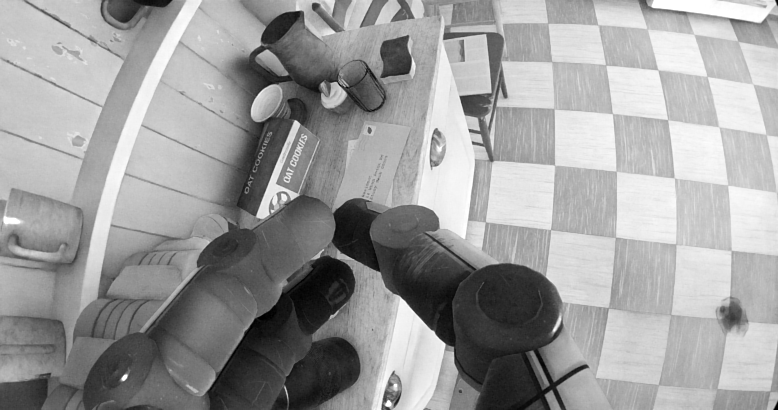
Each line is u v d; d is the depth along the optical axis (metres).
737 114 0.842
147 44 0.320
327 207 0.077
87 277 0.231
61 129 0.306
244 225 0.665
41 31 0.245
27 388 0.243
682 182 0.939
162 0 0.326
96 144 0.315
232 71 0.606
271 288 0.065
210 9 0.514
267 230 0.066
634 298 0.940
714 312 0.759
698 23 0.985
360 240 0.079
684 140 0.962
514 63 1.413
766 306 0.641
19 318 0.198
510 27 1.472
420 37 0.593
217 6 0.528
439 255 0.061
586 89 1.221
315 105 0.665
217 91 0.580
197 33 0.502
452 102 0.793
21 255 0.174
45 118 0.280
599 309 0.996
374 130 0.572
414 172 0.520
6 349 0.153
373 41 0.646
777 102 0.732
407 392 0.711
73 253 0.248
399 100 0.571
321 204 0.076
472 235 1.303
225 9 0.548
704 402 0.678
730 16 0.851
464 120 0.989
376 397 0.449
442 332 0.054
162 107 0.469
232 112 0.628
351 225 0.082
